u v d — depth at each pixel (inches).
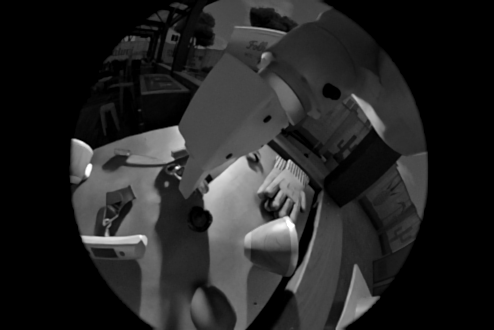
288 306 3.94
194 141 2.67
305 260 7.18
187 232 5.93
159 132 10.05
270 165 15.22
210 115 2.26
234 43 80.47
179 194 7.31
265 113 2.22
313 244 8.38
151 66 57.73
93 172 3.55
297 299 4.40
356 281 7.06
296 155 20.35
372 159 10.28
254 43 70.68
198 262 5.01
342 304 6.04
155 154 8.22
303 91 2.64
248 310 3.76
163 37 42.40
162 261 4.00
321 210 12.47
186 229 6.03
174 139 10.50
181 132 2.81
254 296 4.59
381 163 9.31
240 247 6.79
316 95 2.32
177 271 4.07
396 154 7.11
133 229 4.08
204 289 3.27
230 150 2.99
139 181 6.08
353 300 4.69
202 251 5.58
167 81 29.91
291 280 6.15
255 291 4.87
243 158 13.58
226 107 2.05
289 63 2.01
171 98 27.52
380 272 38.92
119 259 2.28
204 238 6.20
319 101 2.45
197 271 4.61
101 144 28.62
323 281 5.79
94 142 25.22
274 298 5.83
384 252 80.23
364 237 86.52
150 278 2.94
